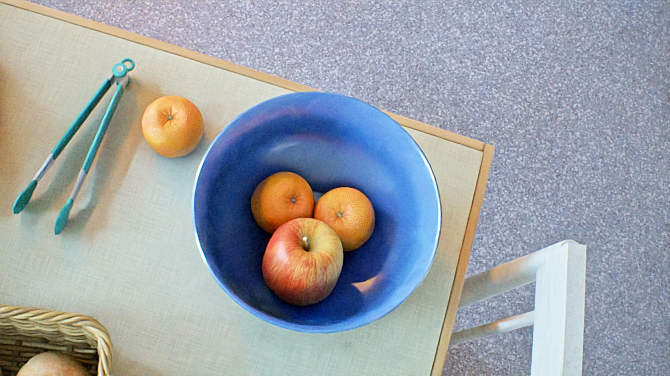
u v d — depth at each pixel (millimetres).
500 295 1603
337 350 790
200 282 792
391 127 770
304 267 718
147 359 763
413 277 735
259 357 778
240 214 796
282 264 723
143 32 1674
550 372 698
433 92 1721
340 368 785
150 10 1692
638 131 1763
